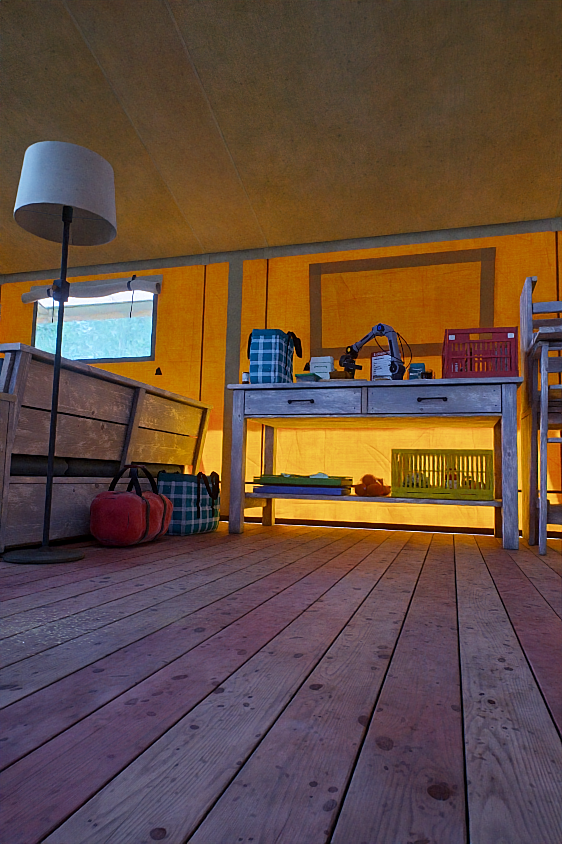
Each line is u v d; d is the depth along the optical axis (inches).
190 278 167.13
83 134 131.27
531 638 45.45
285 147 128.42
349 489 136.55
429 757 25.38
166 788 22.31
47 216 91.10
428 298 145.21
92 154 82.65
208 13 103.80
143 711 29.53
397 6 98.33
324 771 23.89
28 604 52.58
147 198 148.23
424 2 97.37
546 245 138.53
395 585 67.16
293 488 126.54
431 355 143.20
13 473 92.74
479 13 98.11
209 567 77.33
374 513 144.16
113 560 80.79
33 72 118.29
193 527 118.06
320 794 22.13
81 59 115.27
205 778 23.13
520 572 79.57
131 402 119.61
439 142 122.41
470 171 128.31
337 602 57.03
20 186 81.51
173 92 119.77
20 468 94.02
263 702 31.10
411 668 37.43
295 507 150.42
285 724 28.37
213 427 159.99
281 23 103.67
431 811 21.22
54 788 22.11
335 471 148.32
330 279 153.65
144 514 97.80
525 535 127.86
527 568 83.67
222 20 104.53
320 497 122.51
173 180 142.03
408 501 116.94
